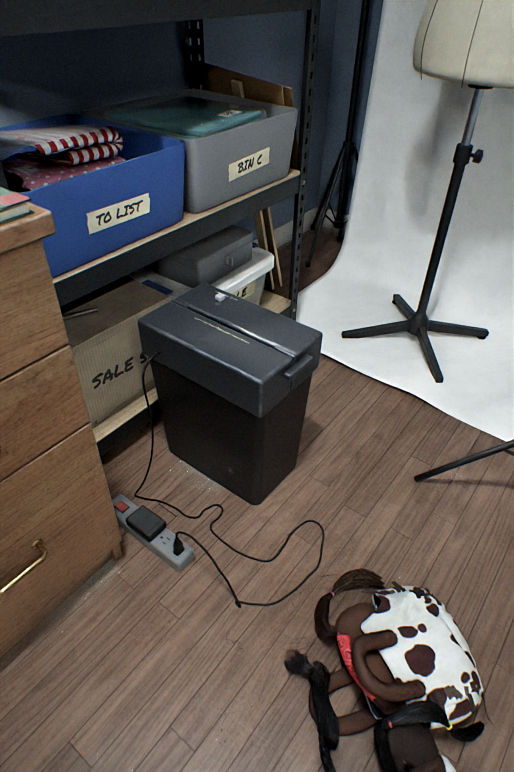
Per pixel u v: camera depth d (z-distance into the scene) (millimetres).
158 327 1033
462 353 1668
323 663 928
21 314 634
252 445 1043
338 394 1501
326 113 2149
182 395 1110
